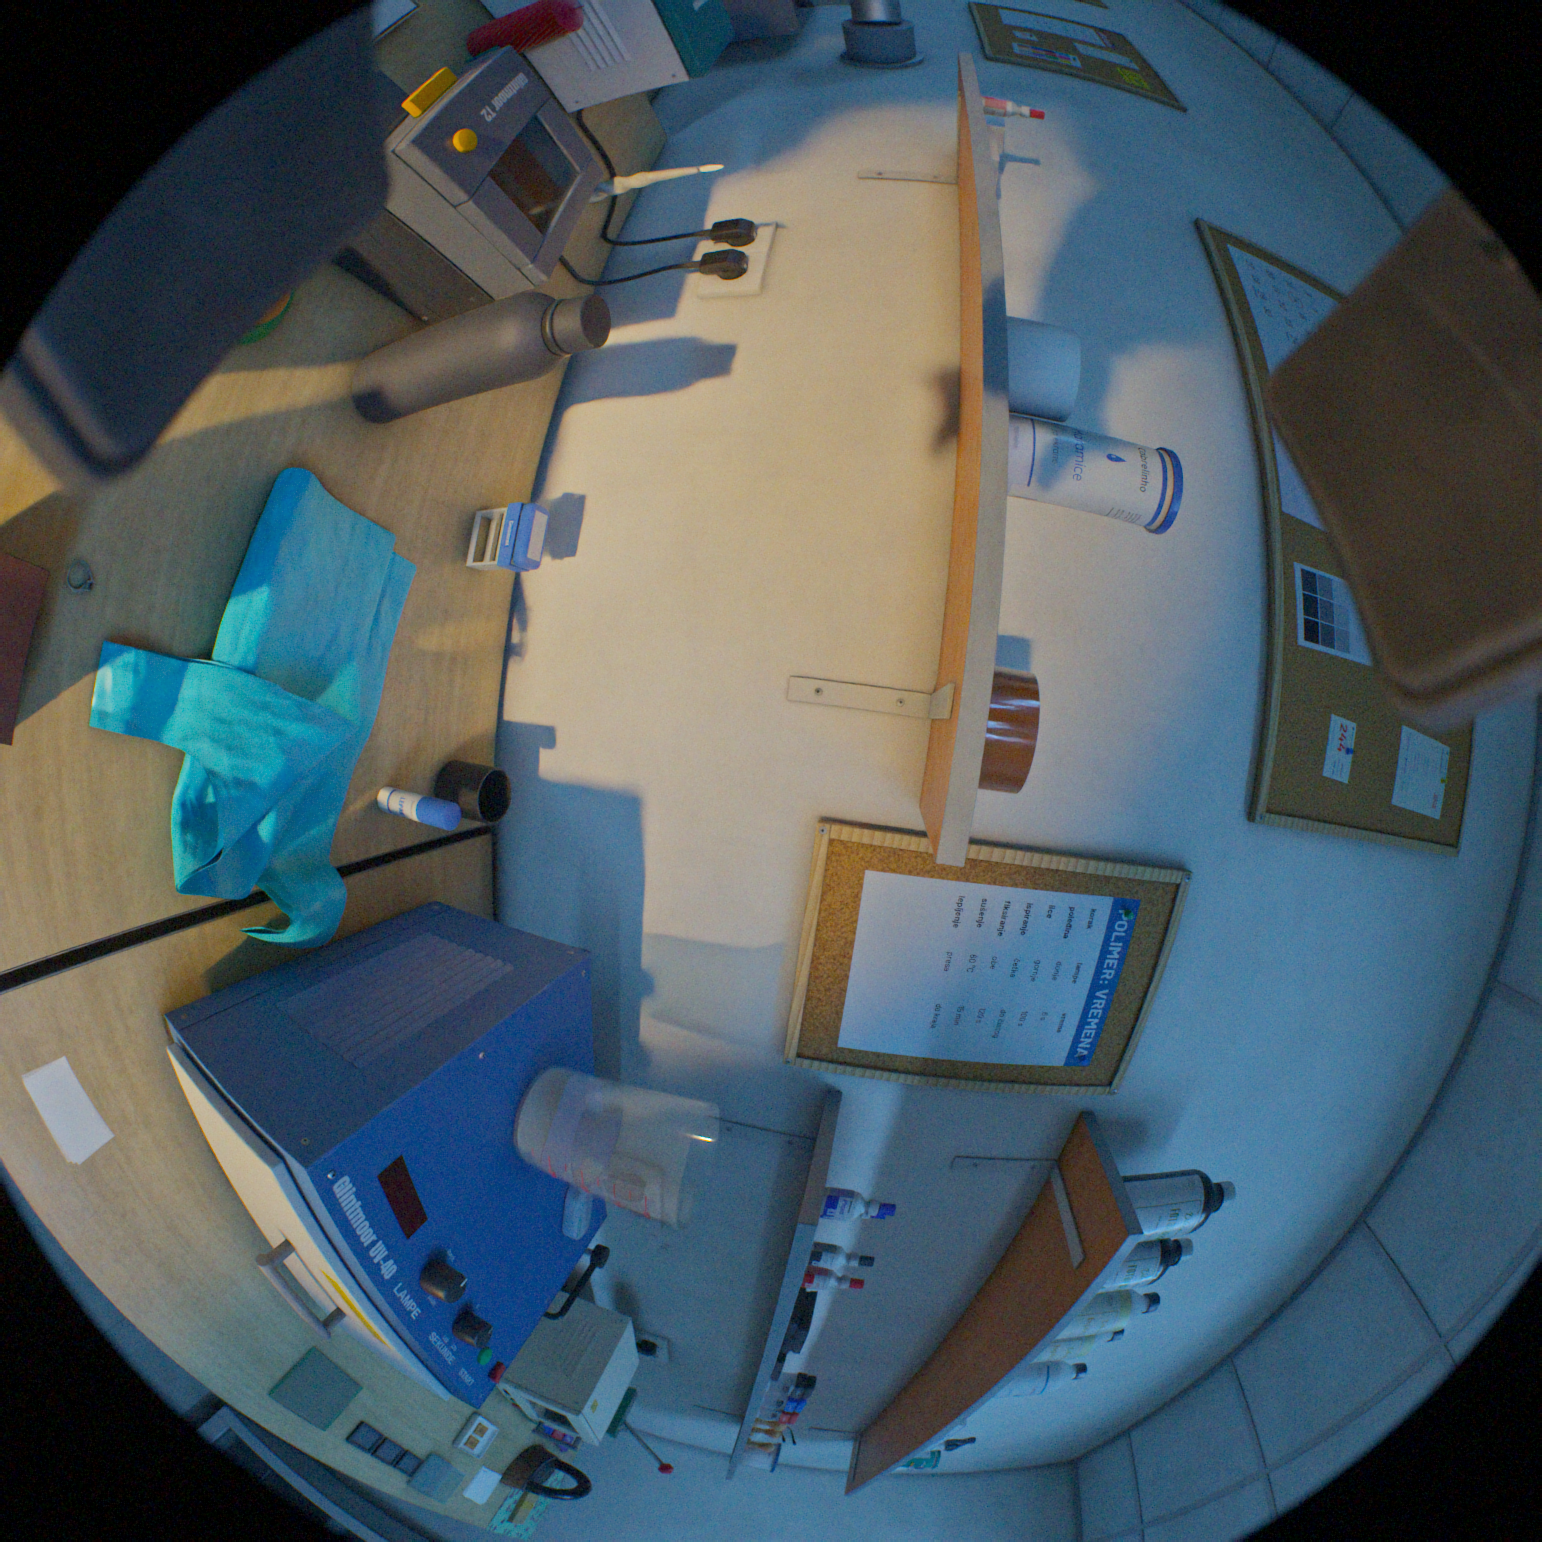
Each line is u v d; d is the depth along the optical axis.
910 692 0.538
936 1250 0.606
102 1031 0.123
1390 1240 0.326
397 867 0.466
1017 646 0.519
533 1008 0.389
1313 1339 0.323
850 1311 0.647
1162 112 0.302
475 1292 0.262
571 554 0.586
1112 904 0.516
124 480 0.117
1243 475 0.444
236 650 0.237
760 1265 0.659
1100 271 0.435
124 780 0.169
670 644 0.577
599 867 0.617
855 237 0.484
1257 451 0.434
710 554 0.560
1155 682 0.497
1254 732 0.479
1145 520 0.379
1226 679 0.480
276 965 0.309
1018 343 0.317
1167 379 0.446
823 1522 0.537
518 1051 0.367
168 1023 0.182
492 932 0.478
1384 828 0.436
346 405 0.282
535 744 0.616
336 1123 0.191
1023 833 0.537
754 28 0.310
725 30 0.204
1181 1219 0.390
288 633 0.285
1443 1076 0.415
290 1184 0.154
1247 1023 0.504
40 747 0.095
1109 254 0.426
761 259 0.495
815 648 0.553
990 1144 0.575
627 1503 0.538
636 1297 0.725
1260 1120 0.506
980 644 0.319
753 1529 0.495
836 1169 0.613
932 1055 0.564
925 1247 0.608
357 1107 0.211
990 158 0.256
